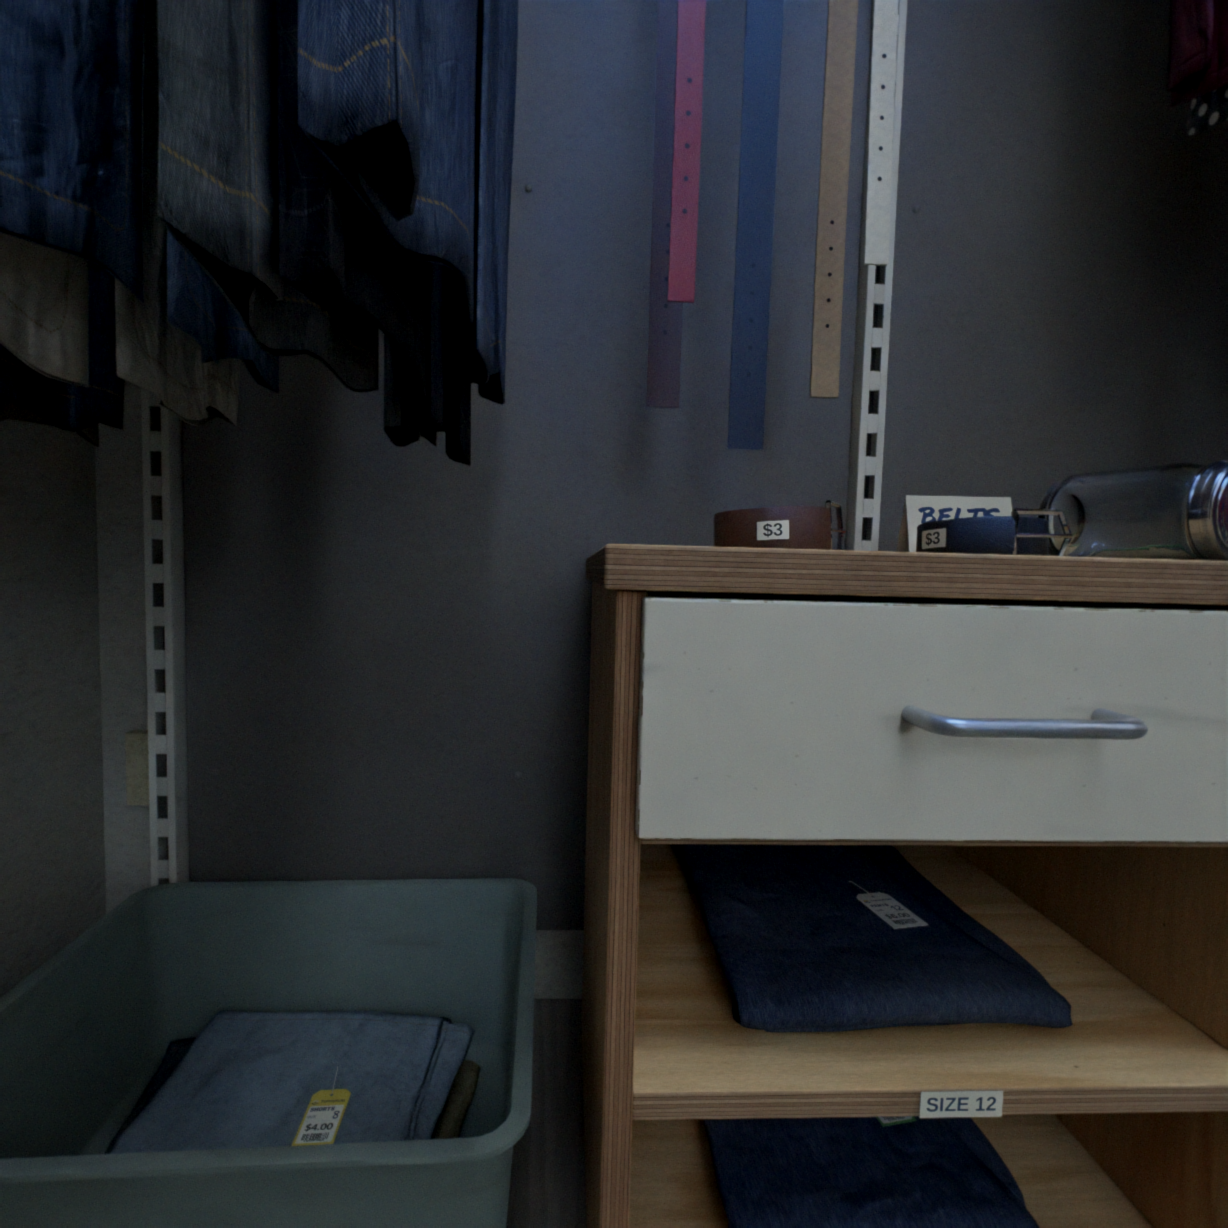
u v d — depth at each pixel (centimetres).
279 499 80.1
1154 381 84.4
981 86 80.8
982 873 71.8
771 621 36.9
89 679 81.1
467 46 32.1
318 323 31.0
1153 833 38.8
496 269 50.2
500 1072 74.0
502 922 78.5
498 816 84.1
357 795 83.0
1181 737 38.5
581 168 79.2
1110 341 83.7
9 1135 54.5
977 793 38.2
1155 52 81.6
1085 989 51.7
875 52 56.2
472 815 83.9
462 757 83.3
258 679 81.5
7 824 69.7
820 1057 43.7
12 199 28.7
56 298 34.7
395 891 77.4
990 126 81.2
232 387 52.7
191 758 81.7
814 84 79.9
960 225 81.8
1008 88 81.0
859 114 80.4
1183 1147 48.3
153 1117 56.8
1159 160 82.5
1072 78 81.3
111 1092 66.9
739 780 37.4
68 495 77.1
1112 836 38.7
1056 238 82.5
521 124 78.6
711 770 37.3
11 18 28.3
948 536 48.0
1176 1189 48.8
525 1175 62.0
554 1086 72.8
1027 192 82.0
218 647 81.0
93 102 32.6
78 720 79.5
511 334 80.1
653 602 36.5
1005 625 37.6
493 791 83.8
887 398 82.9
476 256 45.9
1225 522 47.4
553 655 83.0
